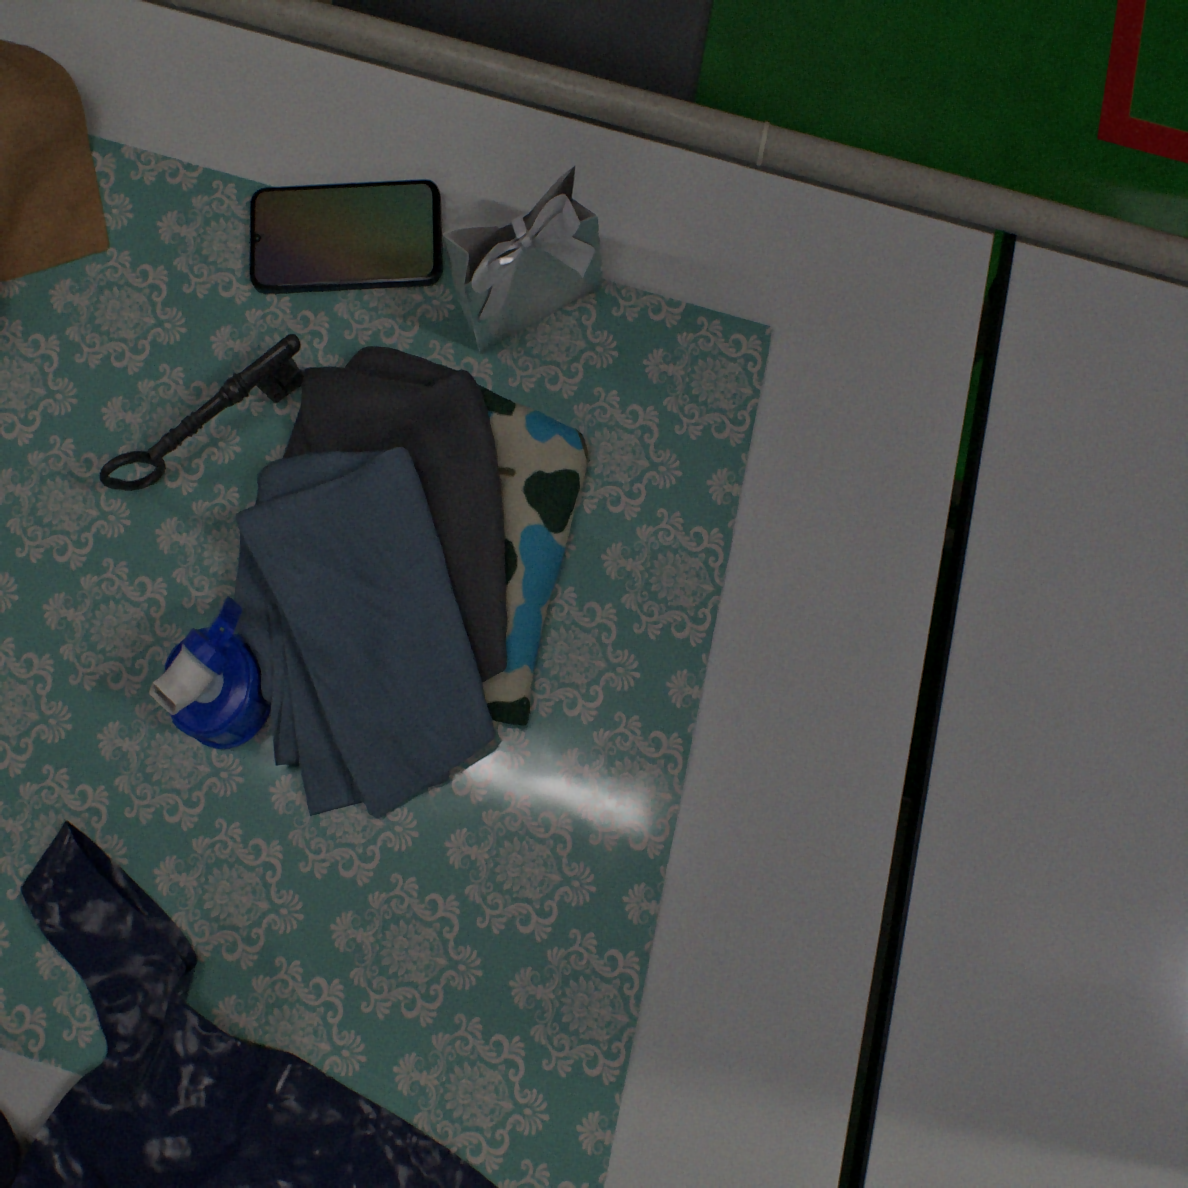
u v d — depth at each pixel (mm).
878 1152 833
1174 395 930
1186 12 2061
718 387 929
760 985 853
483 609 855
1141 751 881
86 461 919
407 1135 829
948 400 930
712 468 917
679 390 928
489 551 859
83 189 957
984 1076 841
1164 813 873
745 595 903
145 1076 812
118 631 895
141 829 870
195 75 980
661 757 878
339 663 860
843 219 957
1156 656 894
